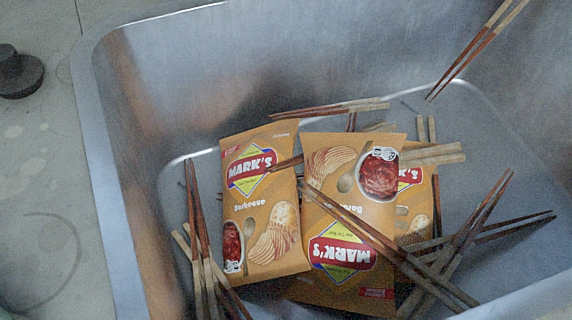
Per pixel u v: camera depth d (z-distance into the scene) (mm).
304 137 509
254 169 520
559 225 558
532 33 569
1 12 471
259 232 491
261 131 564
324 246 477
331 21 541
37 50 438
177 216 569
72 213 339
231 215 519
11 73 396
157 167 594
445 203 576
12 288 307
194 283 499
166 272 428
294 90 601
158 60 497
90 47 436
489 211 520
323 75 600
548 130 584
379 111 662
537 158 610
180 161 615
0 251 322
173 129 577
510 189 587
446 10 593
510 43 604
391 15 566
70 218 336
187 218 568
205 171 607
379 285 471
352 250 467
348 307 488
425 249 501
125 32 460
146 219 420
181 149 608
